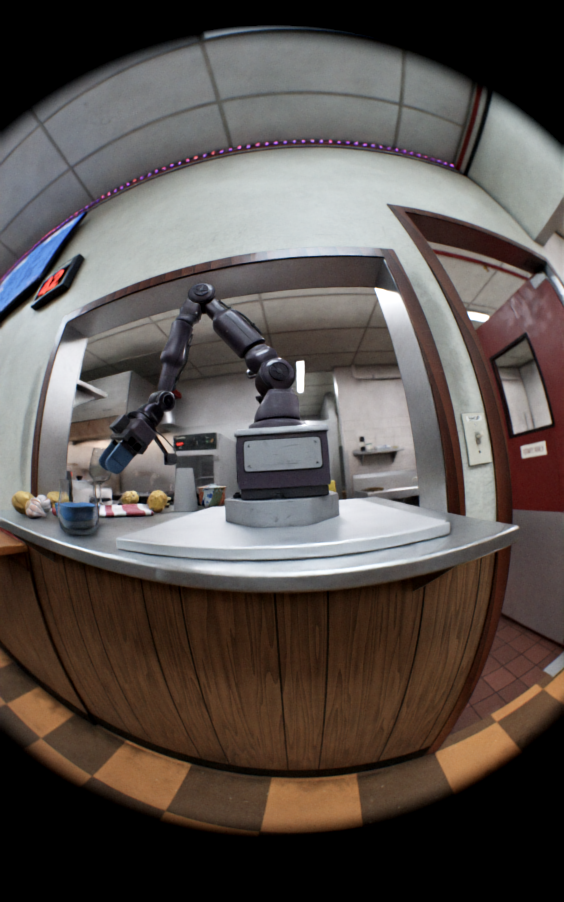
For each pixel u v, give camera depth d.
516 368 3.184
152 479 3.431
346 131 0.702
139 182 0.932
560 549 0.528
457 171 0.694
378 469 3.295
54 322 0.641
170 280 0.571
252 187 0.672
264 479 0.405
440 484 0.411
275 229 0.579
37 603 0.411
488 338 1.115
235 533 0.337
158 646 0.380
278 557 0.257
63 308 0.650
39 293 0.665
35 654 0.359
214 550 0.262
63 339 0.613
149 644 0.382
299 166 0.705
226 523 0.423
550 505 0.671
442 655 0.303
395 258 0.506
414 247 0.518
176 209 0.695
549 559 0.587
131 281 0.605
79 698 0.315
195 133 0.692
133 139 0.585
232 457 3.262
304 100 0.470
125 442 0.394
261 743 0.278
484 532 0.213
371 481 3.222
